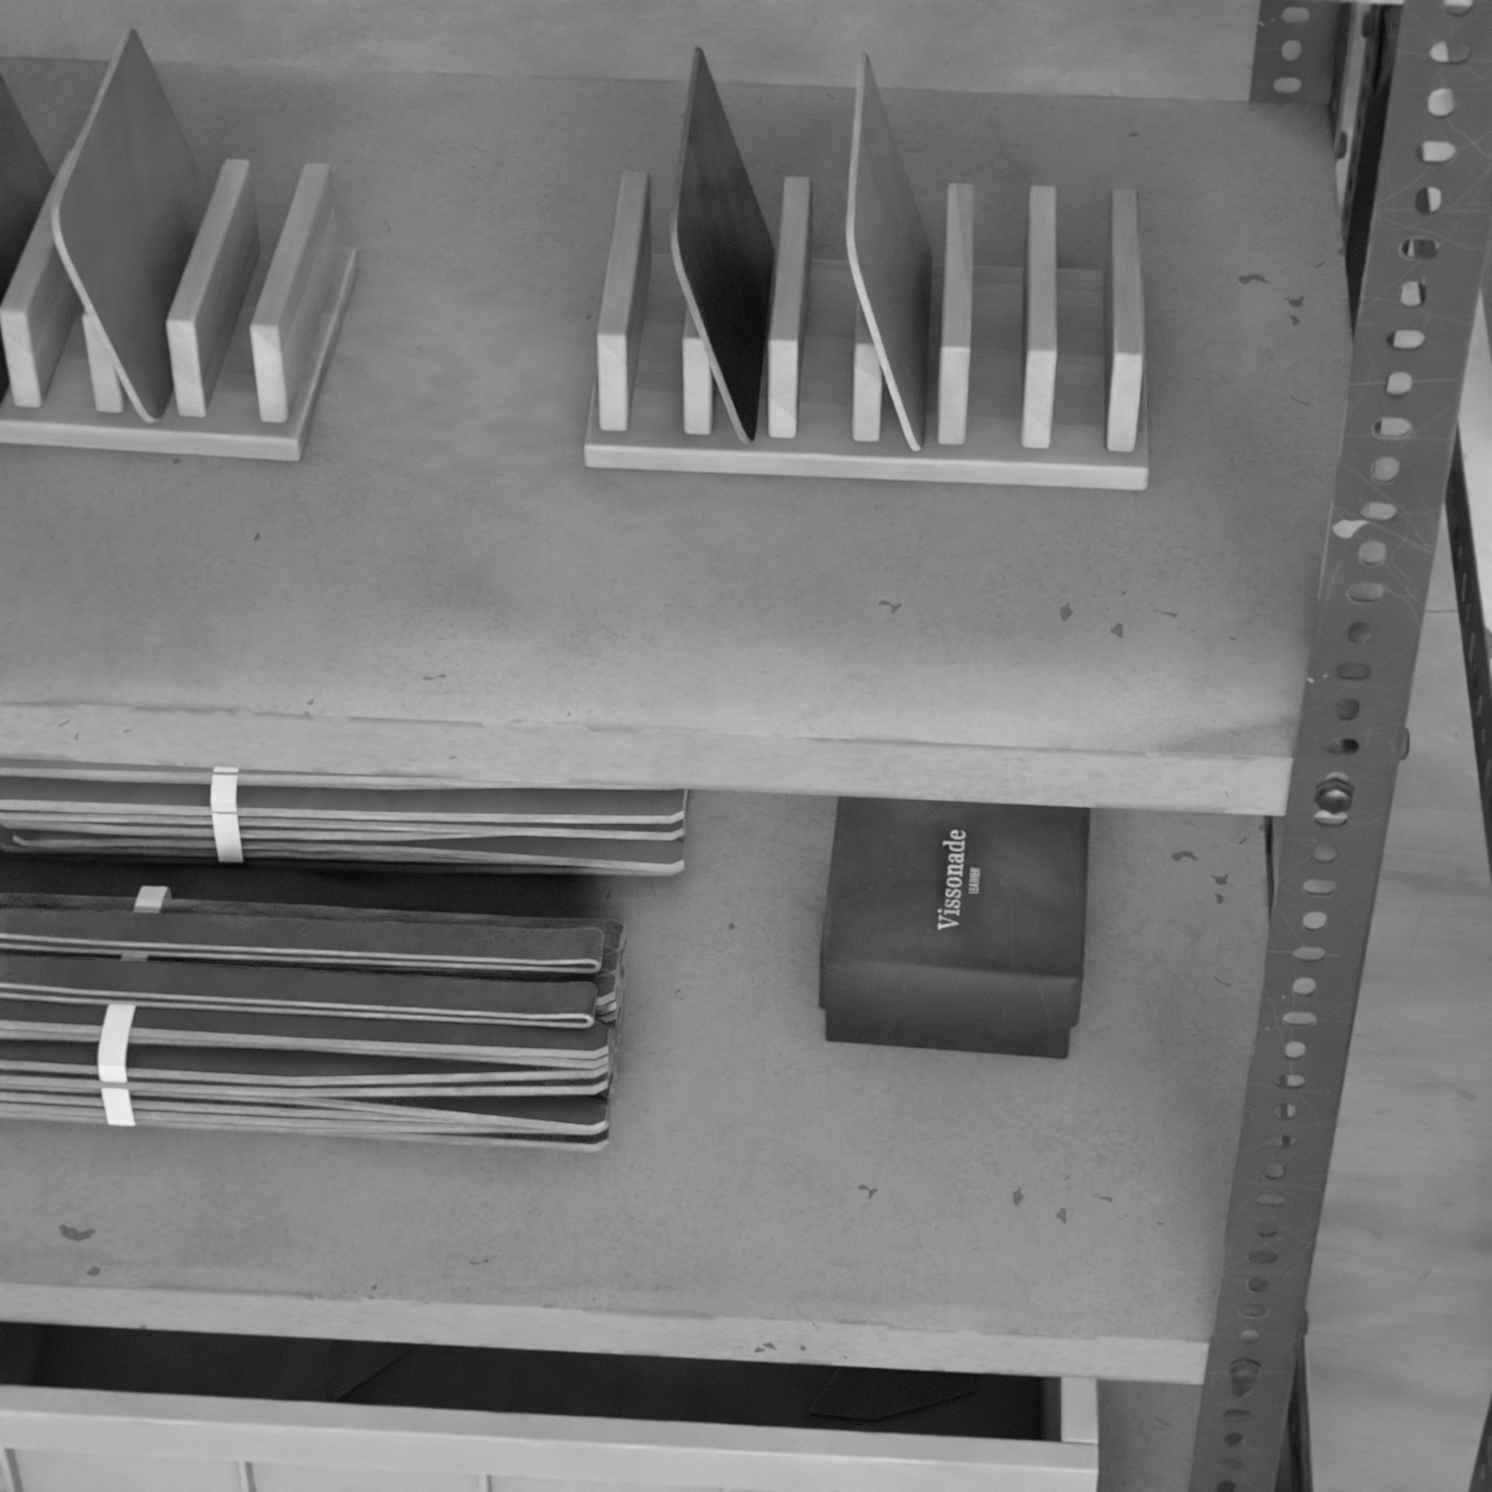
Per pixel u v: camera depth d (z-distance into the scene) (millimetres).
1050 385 1473
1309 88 1702
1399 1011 2179
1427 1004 2183
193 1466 1810
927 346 1543
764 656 1419
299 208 1536
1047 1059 1748
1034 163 1670
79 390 1525
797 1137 1712
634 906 1824
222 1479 1816
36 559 1463
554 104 1706
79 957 1719
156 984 1700
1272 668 1414
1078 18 3372
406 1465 1775
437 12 3380
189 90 1715
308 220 1529
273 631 1430
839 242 1624
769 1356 1651
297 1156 1703
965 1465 1745
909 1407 2017
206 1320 1660
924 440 1500
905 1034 1747
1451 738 2650
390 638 1427
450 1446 1762
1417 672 2703
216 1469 1811
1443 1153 2097
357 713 1395
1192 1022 1766
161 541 1471
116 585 1451
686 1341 1647
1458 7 1723
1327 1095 1502
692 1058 1748
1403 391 2955
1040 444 1494
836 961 1714
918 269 1554
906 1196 1685
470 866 1837
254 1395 2025
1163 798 1395
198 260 1508
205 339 1500
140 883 1836
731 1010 1771
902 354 1484
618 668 1414
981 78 3297
